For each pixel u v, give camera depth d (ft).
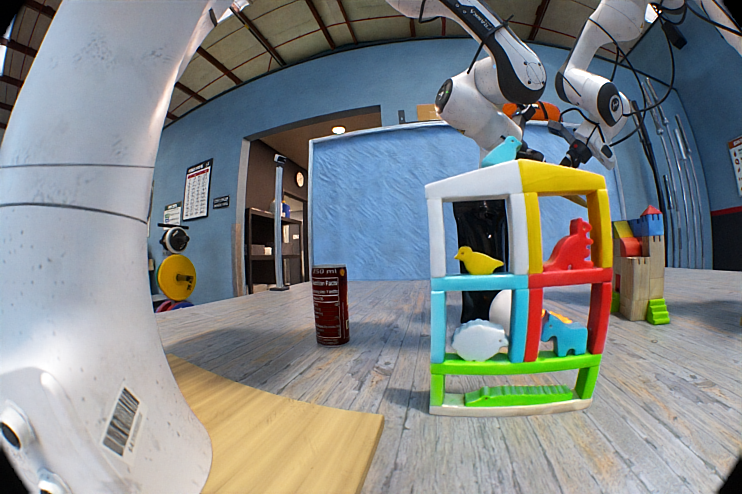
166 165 7.729
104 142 0.165
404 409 0.571
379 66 5.796
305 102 6.233
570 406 0.390
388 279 3.861
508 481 0.255
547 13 9.397
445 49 5.401
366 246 3.989
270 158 10.333
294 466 0.308
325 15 13.561
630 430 0.214
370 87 5.823
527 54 0.802
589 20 0.745
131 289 0.235
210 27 0.454
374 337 1.215
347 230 4.081
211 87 17.996
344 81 5.999
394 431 0.477
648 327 0.615
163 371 0.274
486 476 0.285
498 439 0.385
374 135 4.015
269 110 6.511
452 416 0.512
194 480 0.189
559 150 3.227
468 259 0.528
